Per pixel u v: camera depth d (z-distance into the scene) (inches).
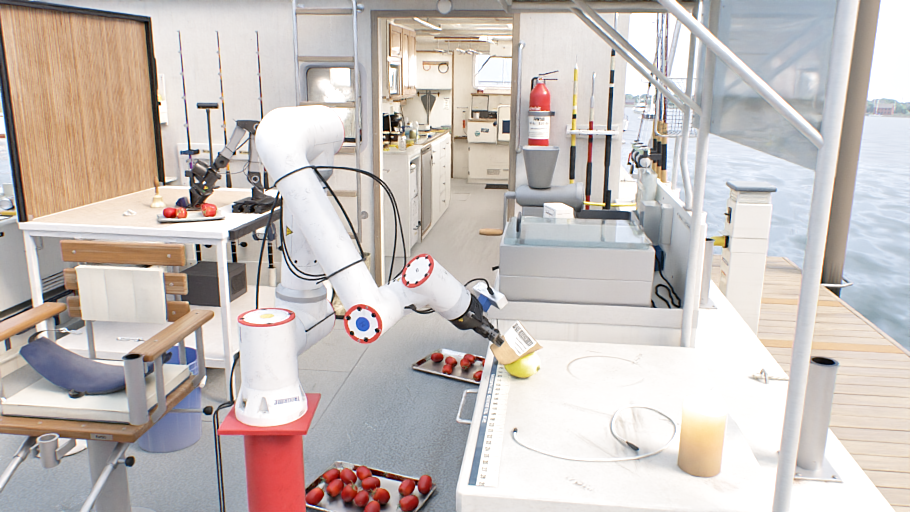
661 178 112.04
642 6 79.97
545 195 118.88
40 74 139.48
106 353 140.03
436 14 179.23
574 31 176.94
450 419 133.41
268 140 55.09
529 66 180.12
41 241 156.25
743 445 56.70
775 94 40.10
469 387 147.16
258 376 58.97
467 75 428.56
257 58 187.53
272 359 58.77
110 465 86.85
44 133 141.30
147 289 97.48
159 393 88.41
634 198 185.86
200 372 99.06
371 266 197.39
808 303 42.40
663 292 88.38
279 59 186.93
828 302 225.77
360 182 186.74
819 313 215.28
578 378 68.92
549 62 179.34
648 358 74.00
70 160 148.88
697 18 79.64
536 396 64.96
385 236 250.72
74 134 149.67
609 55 177.31
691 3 79.27
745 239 165.03
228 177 191.09
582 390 66.30
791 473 45.04
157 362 87.46
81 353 140.91
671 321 79.20
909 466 130.56
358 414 134.97
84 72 151.72
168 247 97.01
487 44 422.92
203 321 95.95
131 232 132.54
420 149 265.38
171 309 99.14
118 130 163.81
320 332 64.80
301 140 56.12
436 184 302.37
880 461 132.16
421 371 154.31
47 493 108.69
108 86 159.60
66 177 147.97
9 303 149.55
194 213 141.81
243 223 137.56
